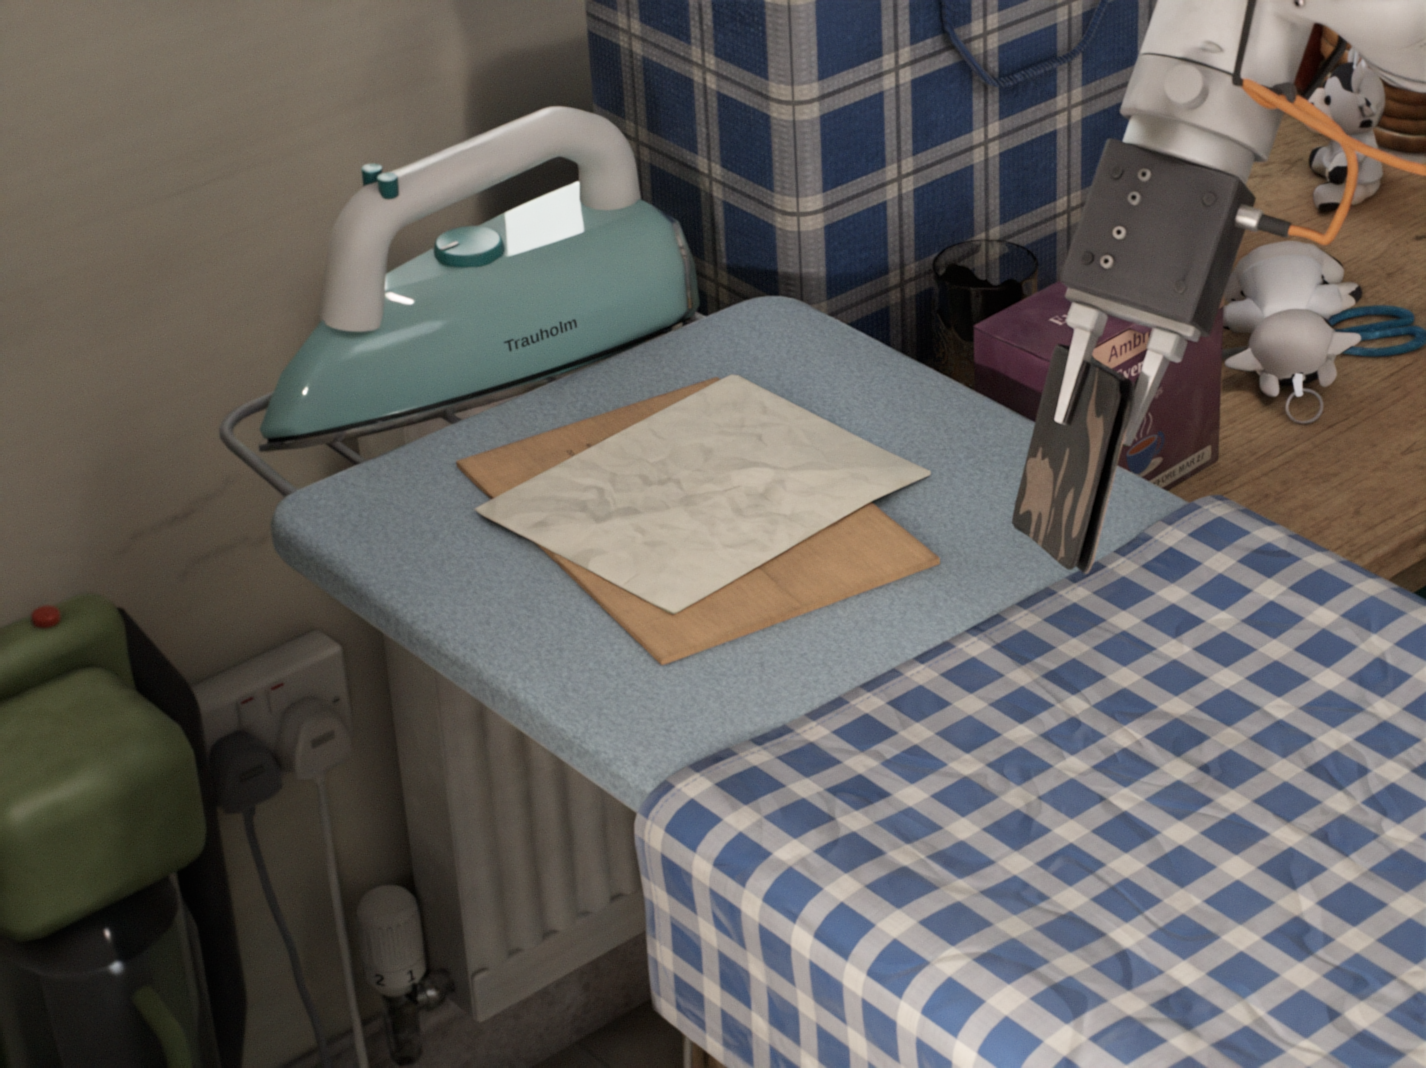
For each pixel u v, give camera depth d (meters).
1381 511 1.979
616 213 1.949
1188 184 1.539
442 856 2.448
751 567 1.706
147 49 2.092
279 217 2.214
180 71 2.115
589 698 1.615
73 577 2.211
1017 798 1.537
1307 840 1.505
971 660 1.637
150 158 2.125
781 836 1.505
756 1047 1.538
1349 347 2.077
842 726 1.589
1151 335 1.551
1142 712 1.595
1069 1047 1.377
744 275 2.063
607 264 1.929
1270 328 2.083
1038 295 1.946
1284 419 2.076
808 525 1.740
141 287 2.159
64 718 2.029
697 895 1.522
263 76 2.161
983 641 1.651
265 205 2.202
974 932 1.443
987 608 1.679
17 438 2.137
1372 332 2.162
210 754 2.306
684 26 2.011
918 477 1.788
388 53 2.224
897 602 1.685
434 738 2.382
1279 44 1.538
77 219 2.105
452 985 2.516
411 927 2.444
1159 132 1.540
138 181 2.125
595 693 1.619
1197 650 1.640
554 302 1.912
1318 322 2.082
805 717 1.596
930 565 1.712
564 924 2.539
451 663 1.664
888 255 2.065
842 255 2.036
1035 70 2.081
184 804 2.037
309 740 2.331
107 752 2.001
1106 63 2.138
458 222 2.323
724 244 2.067
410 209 1.848
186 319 2.193
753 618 1.668
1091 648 1.644
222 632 2.319
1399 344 2.158
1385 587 1.679
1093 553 1.545
